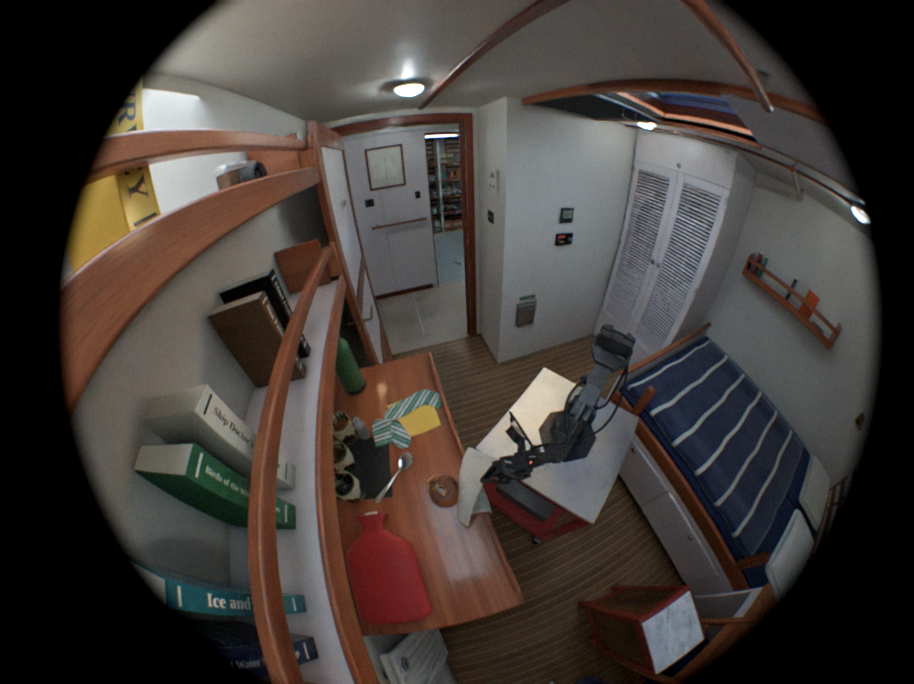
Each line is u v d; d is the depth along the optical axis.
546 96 0.843
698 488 0.763
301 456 0.321
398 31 0.286
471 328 2.541
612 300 2.148
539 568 0.998
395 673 0.206
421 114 1.256
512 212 1.464
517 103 1.034
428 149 4.041
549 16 0.226
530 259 1.725
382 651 0.298
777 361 0.947
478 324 2.549
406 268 3.080
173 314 0.216
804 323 0.640
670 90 0.356
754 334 1.154
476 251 2.051
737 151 0.658
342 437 0.725
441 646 0.534
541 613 0.767
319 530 0.221
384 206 2.521
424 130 2.132
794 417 0.746
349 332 1.548
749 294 1.156
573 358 2.306
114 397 0.078
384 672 0.215
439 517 0.591
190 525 0.124
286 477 0.267
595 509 0.596
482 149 1.480
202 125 0.208
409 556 0.465
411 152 2.246
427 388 0.963
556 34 0.296
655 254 1.543
